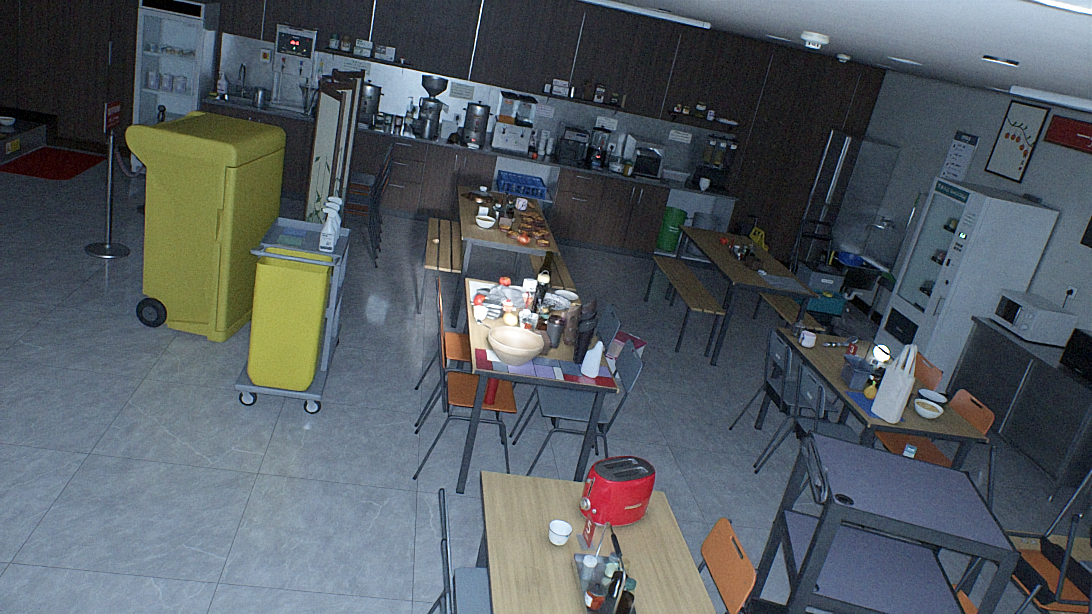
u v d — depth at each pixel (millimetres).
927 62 3358
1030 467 6074
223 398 4649
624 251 9200
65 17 8192
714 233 7812
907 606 3021
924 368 5340
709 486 4860
